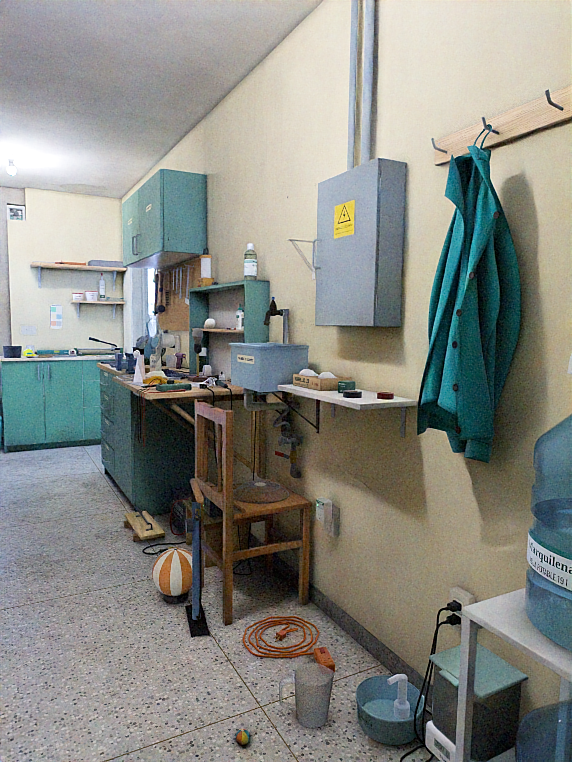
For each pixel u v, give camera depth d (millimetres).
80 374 5095
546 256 1294
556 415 1285
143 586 2457
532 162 1319
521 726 1405
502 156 1395
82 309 5457
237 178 2904
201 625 2121
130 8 2177
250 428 2867
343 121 2016
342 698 1737
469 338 1327
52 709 1670
